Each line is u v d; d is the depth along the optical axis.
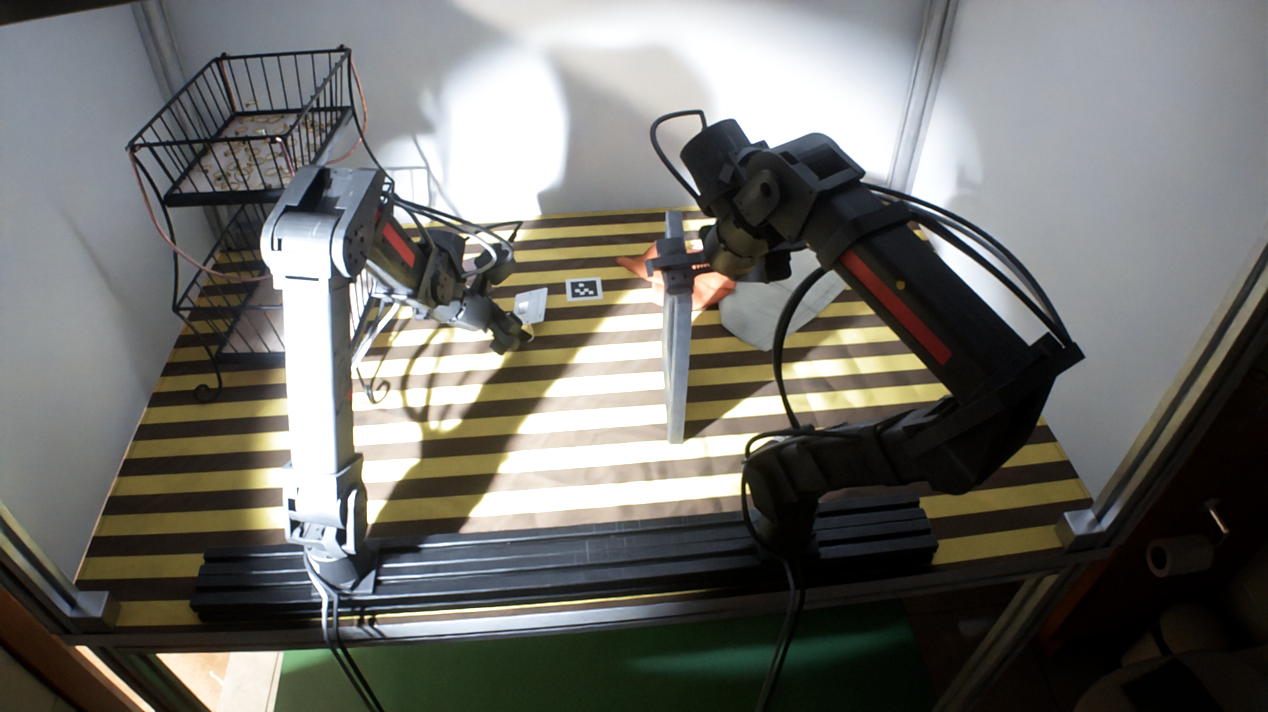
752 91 1.320
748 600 0.882
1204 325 0.750
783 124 1.369
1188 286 0.770
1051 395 1.047
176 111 1.184
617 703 1.434
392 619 0.848
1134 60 0.813
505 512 0.957
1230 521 1.357
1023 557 0.902
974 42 1.163
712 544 0.877
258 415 1.074
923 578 0.897
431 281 0.947
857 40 1.270
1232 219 0.698
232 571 0.842
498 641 1.527
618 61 1.260
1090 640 1.741
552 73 1.262
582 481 0.993
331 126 1.027
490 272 1.056
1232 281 0.665
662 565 0.857
